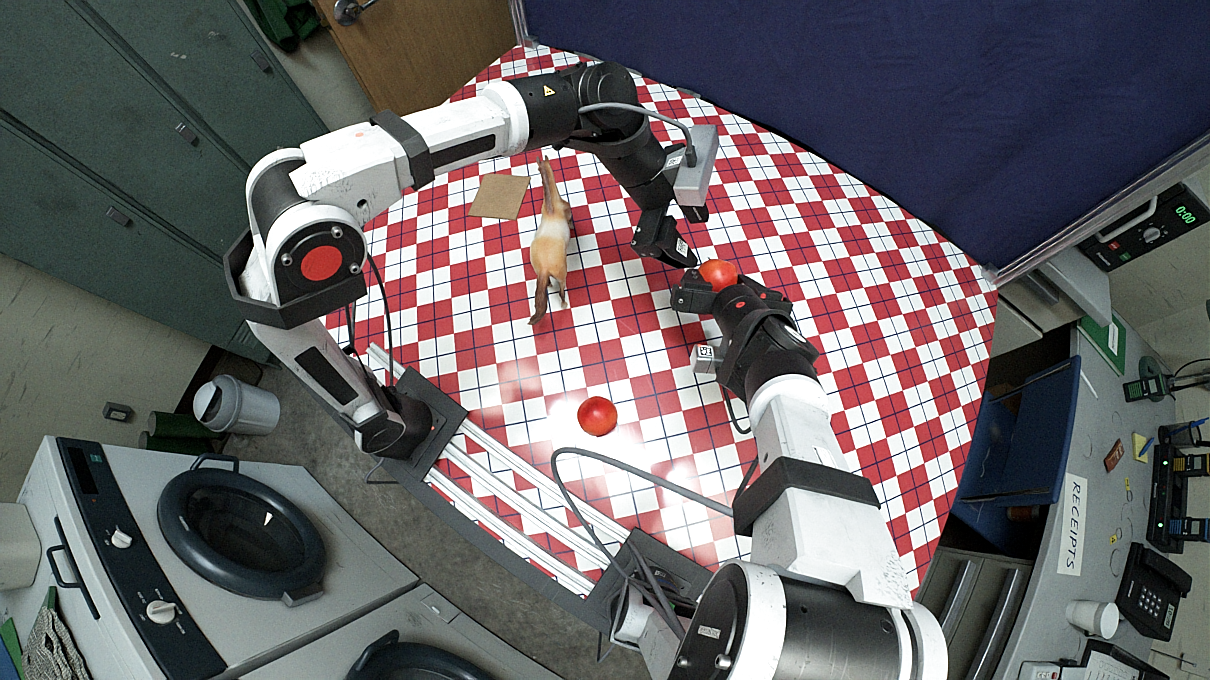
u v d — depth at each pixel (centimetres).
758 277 63.3
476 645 100.3
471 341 60.6
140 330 102.8
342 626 77.0
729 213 67.4
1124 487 54.0
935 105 47.7
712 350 44.5
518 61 83.4
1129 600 43.0
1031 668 42.1
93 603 30.4
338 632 68.8
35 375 65.7
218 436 131.8
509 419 56.7
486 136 24.5
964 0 32.0
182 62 57.3
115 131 50.9
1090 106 29.7
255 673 43.2
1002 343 87.1
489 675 83.6
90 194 51.5
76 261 53.8
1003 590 57.7
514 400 57.6
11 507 31.0
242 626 50.0
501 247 65.8
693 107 76.6
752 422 25.8
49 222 44.5
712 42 64.8
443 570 122.2
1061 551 51.5
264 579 61.9
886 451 53.8
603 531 49.9
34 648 23.1
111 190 56.9
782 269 63.8
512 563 50.5
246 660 44.5
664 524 51.8
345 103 146.3
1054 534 53.1
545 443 55.6
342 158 18.9
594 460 54.8
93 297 80.2
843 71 54.7
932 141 53.6
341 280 21.8
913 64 44.8
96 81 41.7
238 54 69.4
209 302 99.8
